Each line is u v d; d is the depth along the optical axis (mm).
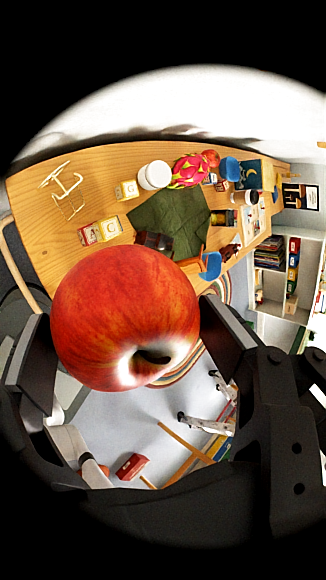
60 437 242
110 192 310
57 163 191
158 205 421
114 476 1141
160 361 54
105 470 946
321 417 55
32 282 541
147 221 413
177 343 64
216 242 669
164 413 1569
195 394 1960
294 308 2087
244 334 64
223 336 69
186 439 2136
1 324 297
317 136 389
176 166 376
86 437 886
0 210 253
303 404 61
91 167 251
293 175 1112
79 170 235
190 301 67
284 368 52
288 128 359
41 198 199
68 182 229
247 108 238
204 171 393
